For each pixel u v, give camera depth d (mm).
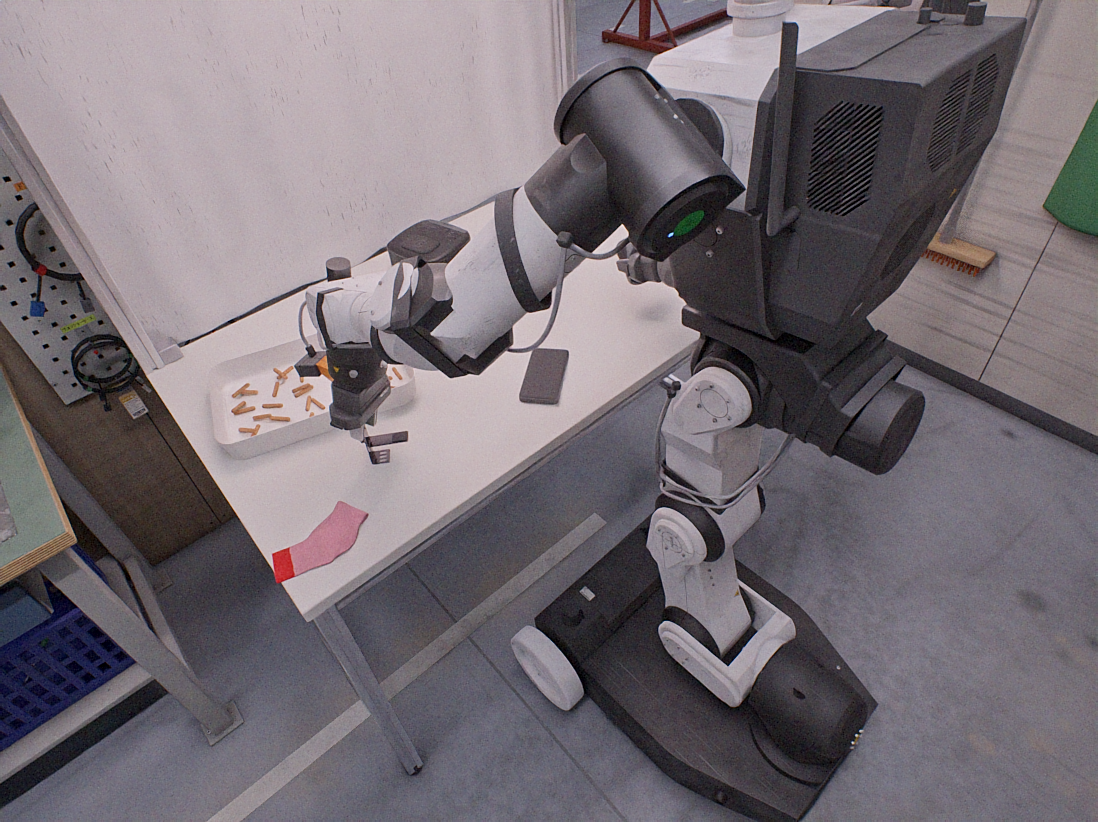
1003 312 1993
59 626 1374
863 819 1376
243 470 1181
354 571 1015
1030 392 2050
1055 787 1391
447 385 1301
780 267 697
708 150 601
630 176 553
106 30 1126
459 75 1594
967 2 731
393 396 1240
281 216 1476
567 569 1847
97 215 1246
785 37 531
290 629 1780
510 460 1151
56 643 1390
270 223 1471
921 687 1554
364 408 1039
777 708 1247
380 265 1633
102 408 1635
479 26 1569
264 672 1700
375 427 1233
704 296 797
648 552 1646
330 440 1218
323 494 1128
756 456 1100
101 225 1259
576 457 2135
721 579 1304
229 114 1310
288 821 1453
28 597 1105
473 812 1439
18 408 1288
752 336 825
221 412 1266
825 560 1807
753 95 592
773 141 587
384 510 1094
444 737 1554
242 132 1341
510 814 1431
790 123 574
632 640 1511
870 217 598
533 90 1743
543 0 1644
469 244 657
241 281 1493
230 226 1421
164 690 1686
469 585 1834
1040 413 2056
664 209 541
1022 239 1857
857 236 616
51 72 1100
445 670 1668
